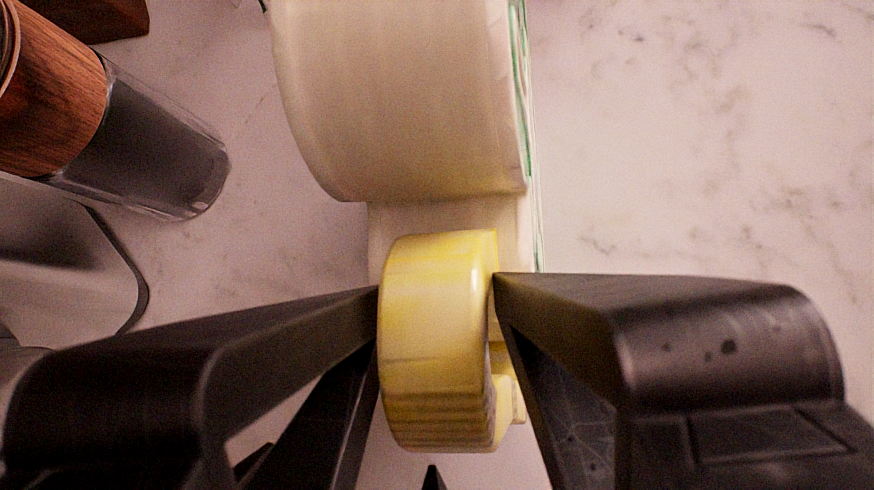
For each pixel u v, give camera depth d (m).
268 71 0.353
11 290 0.250
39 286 0.263
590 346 0.057
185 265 0.340
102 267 0.306
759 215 0.278
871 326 0.259
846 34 0.286
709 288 0.057
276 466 0.086
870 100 0.278
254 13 0.364
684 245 0.283
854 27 0.286
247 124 0.349
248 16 0.364
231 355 0.056
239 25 0.364
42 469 0.050
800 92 0.285
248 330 0.064
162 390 0.051
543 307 0.077
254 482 0.084
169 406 0.050
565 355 0.068
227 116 0.353
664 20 0.307
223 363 0.054
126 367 0.053
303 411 0.096
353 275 0.316
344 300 0.092
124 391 0.051
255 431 0.311
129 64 0.377
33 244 0.272
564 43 0.316
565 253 0.295
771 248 0.274
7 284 0.247
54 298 0.271
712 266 0.279
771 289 0.053
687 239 0.283
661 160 0.293
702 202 0.285
